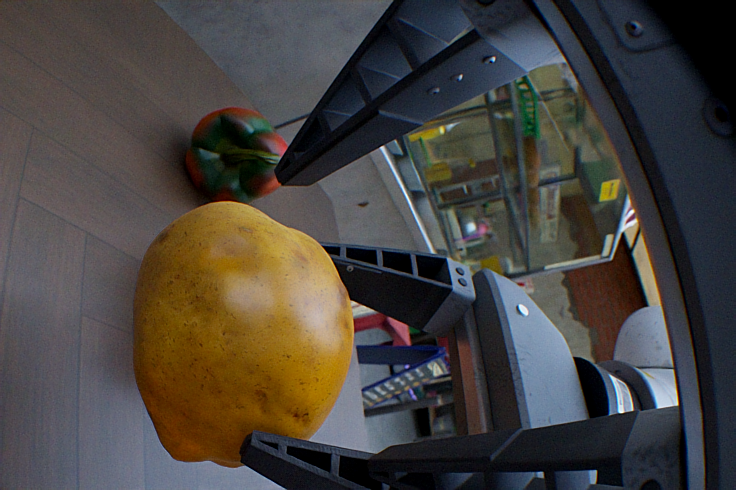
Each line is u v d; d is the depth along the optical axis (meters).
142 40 0.332
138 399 0.267
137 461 0.257
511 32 0.064
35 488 0.197
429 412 4.788
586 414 0.160
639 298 4.122
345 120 0.111
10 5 0.211
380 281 0.194
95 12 0.283
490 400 0.174
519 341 0.172
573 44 0.059
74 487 0.216
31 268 0.216
